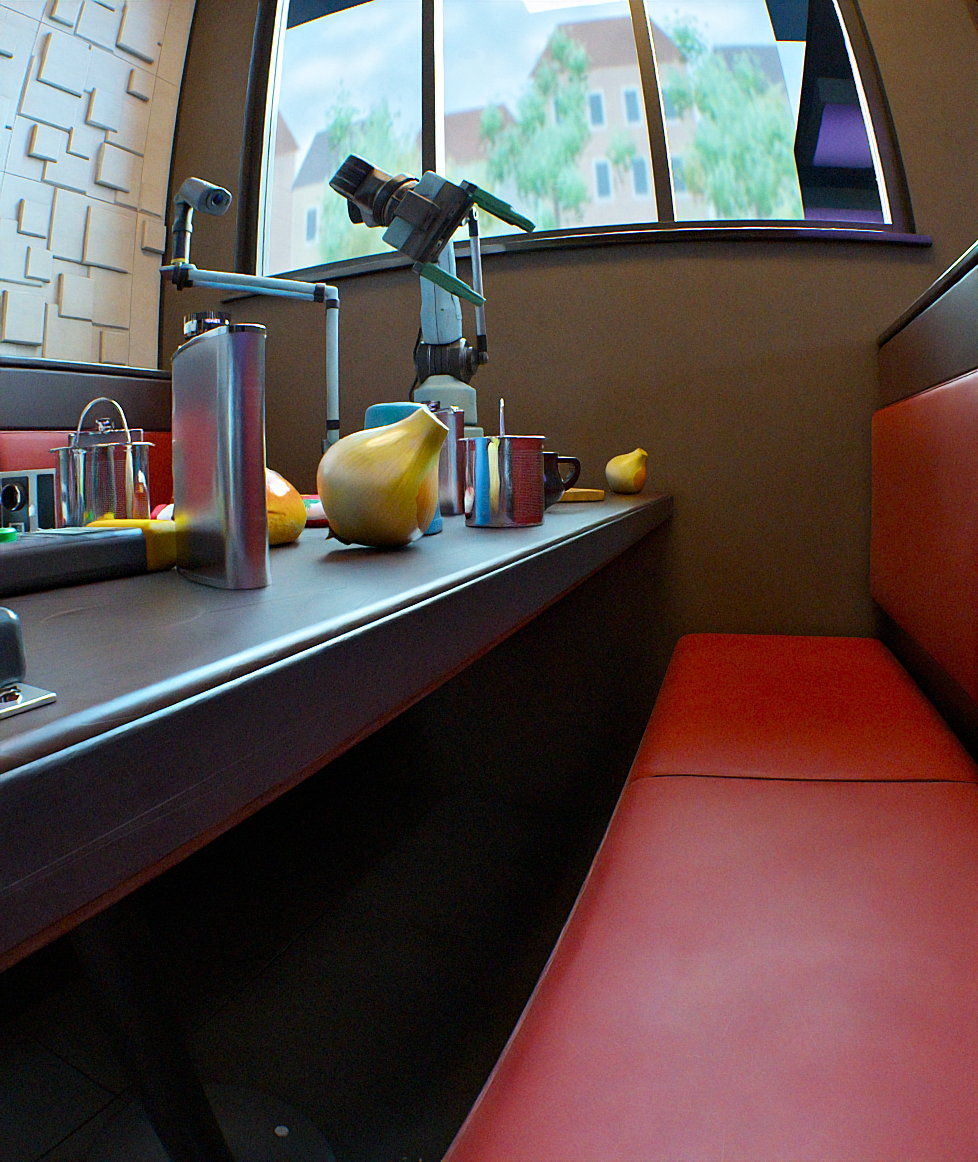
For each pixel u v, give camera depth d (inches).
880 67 43.51
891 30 42.07
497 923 45.29
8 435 45.69
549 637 61.67
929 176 44.06
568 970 16.74
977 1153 6.87
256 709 7.27
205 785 6.44
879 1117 9.05
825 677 40.57
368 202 28.58
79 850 4.85
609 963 16.67
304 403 67.90
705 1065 12.13
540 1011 15.25
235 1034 32.47
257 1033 32.81
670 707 38.05
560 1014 14.83
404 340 63.33
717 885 19.89
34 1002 31.13
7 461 45.45
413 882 51.06
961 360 28.61
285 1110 26.56
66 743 4.92
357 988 37.89
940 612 29.90
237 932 43.09
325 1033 33.41
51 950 33.45
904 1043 11.03
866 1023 12.16
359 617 9.57
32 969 31.68
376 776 69.95
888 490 42.40
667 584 57.43
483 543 18.25
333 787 66.79
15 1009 29.60
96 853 5.02
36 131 51.64
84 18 52.70
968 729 28.92
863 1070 10.63
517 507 22.80
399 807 64.43
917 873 18.13
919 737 29.24
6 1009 28.96
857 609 51.70
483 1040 33.11
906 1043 11.01
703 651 49.10
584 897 20.93
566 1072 12.61
